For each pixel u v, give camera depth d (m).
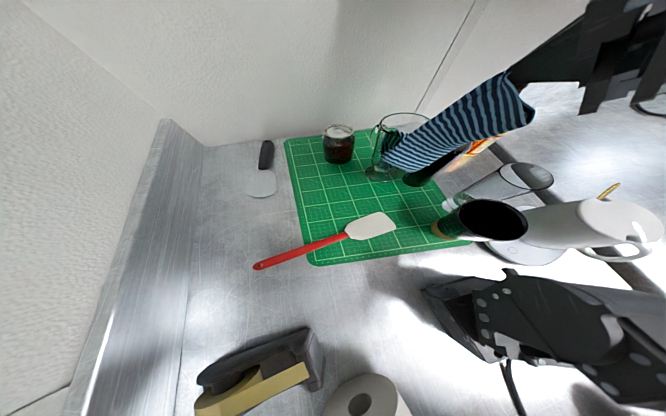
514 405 0.208
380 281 0.278
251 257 0.303
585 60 0.101
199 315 0.263
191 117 0.383
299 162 0.405
